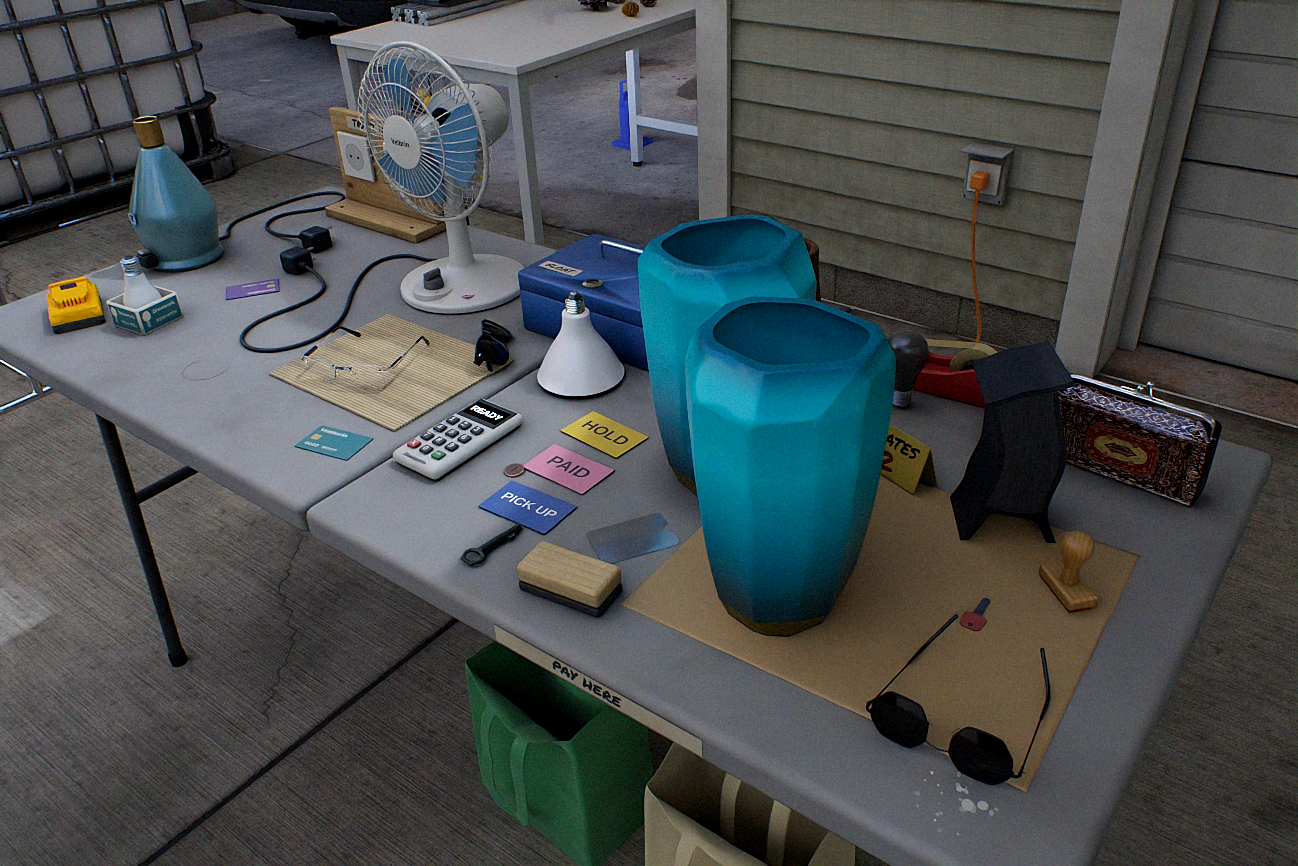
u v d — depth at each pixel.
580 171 4.424
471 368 1.500
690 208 4.019
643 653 1.018
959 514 1.169
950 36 2.686
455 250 1.690
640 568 1.124
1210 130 2.630
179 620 2.173
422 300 1.664
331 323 1.647
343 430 1.380
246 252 1.902
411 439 1.362
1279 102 2.512
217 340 1.612
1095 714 0.934
